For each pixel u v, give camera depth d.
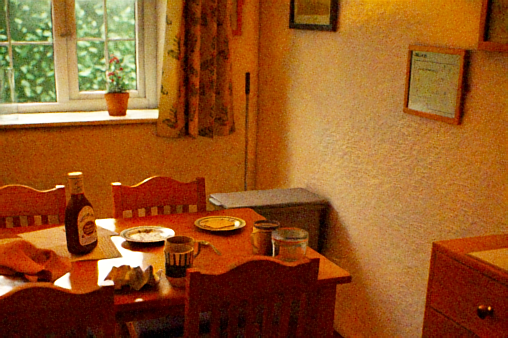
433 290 1.934
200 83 3.896
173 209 2.743
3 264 2.029
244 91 4.063
